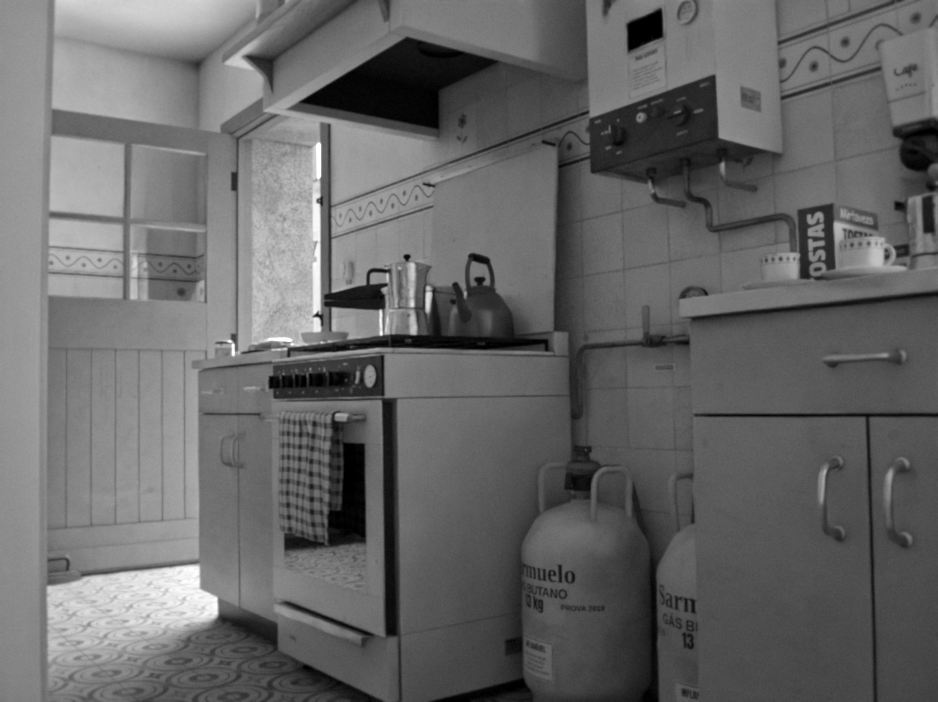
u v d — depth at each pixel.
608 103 2.069
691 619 1.706
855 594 1.216
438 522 2.150
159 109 4.673
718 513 1.401
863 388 1.215
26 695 0.683
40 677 0.691
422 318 2.282
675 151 1.971
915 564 1.151
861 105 1.815
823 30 1.885
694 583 1.705
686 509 2.151
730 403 1.388
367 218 3.355
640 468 2.269
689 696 1.702
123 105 4.562
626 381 2.314
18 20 0.706
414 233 3.103
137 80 4.612
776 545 1.317
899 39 1.636
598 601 2.001
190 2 4.059
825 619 1.250
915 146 1.591
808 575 1.274
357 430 2.156
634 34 2.169
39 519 0.699
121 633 2.907
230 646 2.745
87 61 4.465
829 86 1.873
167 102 4.700
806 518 1.279
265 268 4.546
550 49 2.360
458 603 2.171
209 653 2.667
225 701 2.228
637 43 2.173
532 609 2.074
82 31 4.334
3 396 0.685
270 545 2.669
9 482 0.685
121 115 4.554
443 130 2.981
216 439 3.015
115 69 4.547
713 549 1.406
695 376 1.443
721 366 1.403
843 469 1.236
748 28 1.910
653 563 2.228
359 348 2.499
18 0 0.707
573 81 2.493
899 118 1.646
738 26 1.889
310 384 2.302
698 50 1.865
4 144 0.695
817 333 1.272
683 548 1.765
